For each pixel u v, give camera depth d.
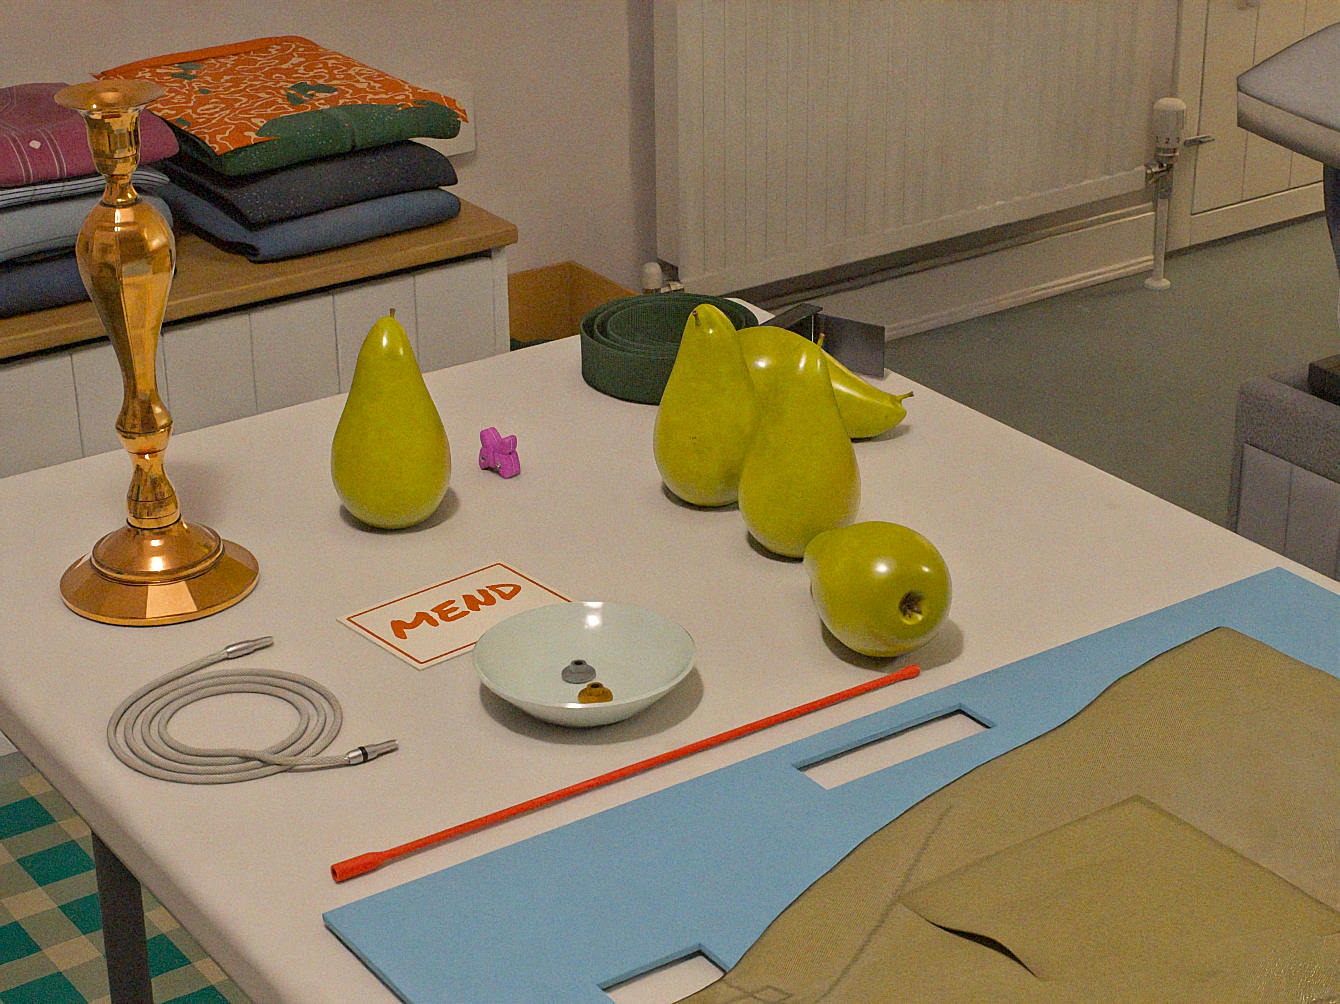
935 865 1.093
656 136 3.372
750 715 1.235
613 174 3.392
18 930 2.391
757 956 1.039
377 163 2.705
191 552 1.346
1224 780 1.154
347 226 2.690
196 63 2.847
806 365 1.351
